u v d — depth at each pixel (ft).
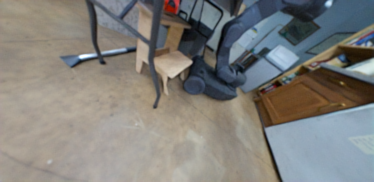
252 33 5.578
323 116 1.985
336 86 2.243
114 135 1.198
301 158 1.940
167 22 1.197
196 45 4.151
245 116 3.299
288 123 2.611
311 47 5.431
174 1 4.318
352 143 1.514
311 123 2.169
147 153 1.250
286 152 2.229
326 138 1.812
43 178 0.749
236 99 3.860
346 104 1.908
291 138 2.325
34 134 0.870
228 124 2.528
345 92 2.034
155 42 0.842
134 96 1.708
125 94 1.644
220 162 1.684
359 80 1.949
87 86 1.409
